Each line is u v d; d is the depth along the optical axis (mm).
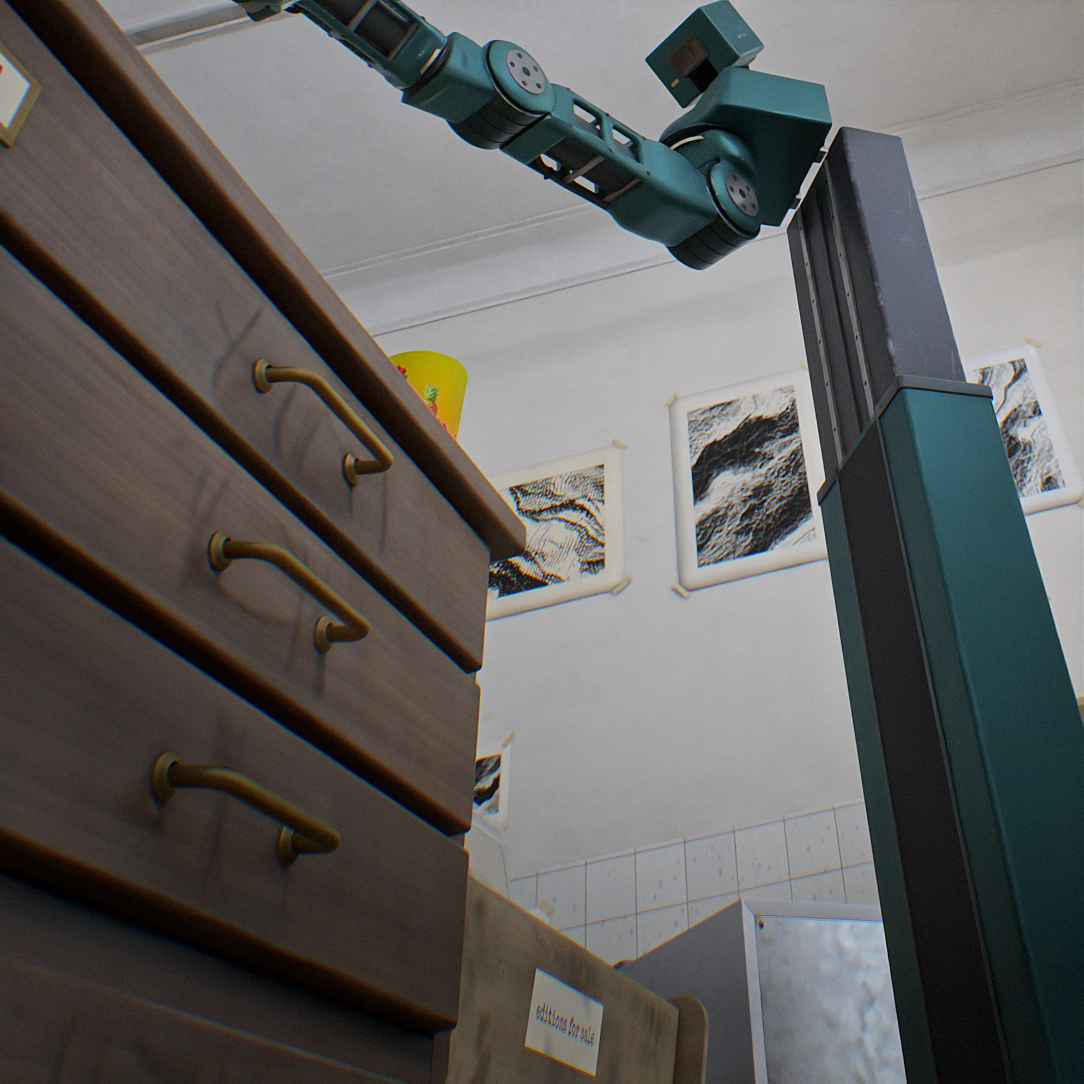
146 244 624
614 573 4096
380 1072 675
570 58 4533
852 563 1228
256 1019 587
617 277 5051
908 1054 967
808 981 1652
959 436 1180
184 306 643
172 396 629
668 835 3482
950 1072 909
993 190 4936
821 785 3487
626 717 3748
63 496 523
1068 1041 818
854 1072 1608
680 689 3772
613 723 3743
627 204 1317
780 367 4549
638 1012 1394
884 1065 1639
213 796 570
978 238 4777
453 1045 1009
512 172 4894
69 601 511
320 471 737
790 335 4644
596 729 3742
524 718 3816
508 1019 1103
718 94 1473
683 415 4490
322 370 770
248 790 544
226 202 686
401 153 4745
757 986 1606
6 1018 433
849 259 1397
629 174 1306
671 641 3888
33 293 535
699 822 3488
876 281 1321
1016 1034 845
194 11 3468
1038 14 4691
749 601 3926
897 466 1176
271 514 674
